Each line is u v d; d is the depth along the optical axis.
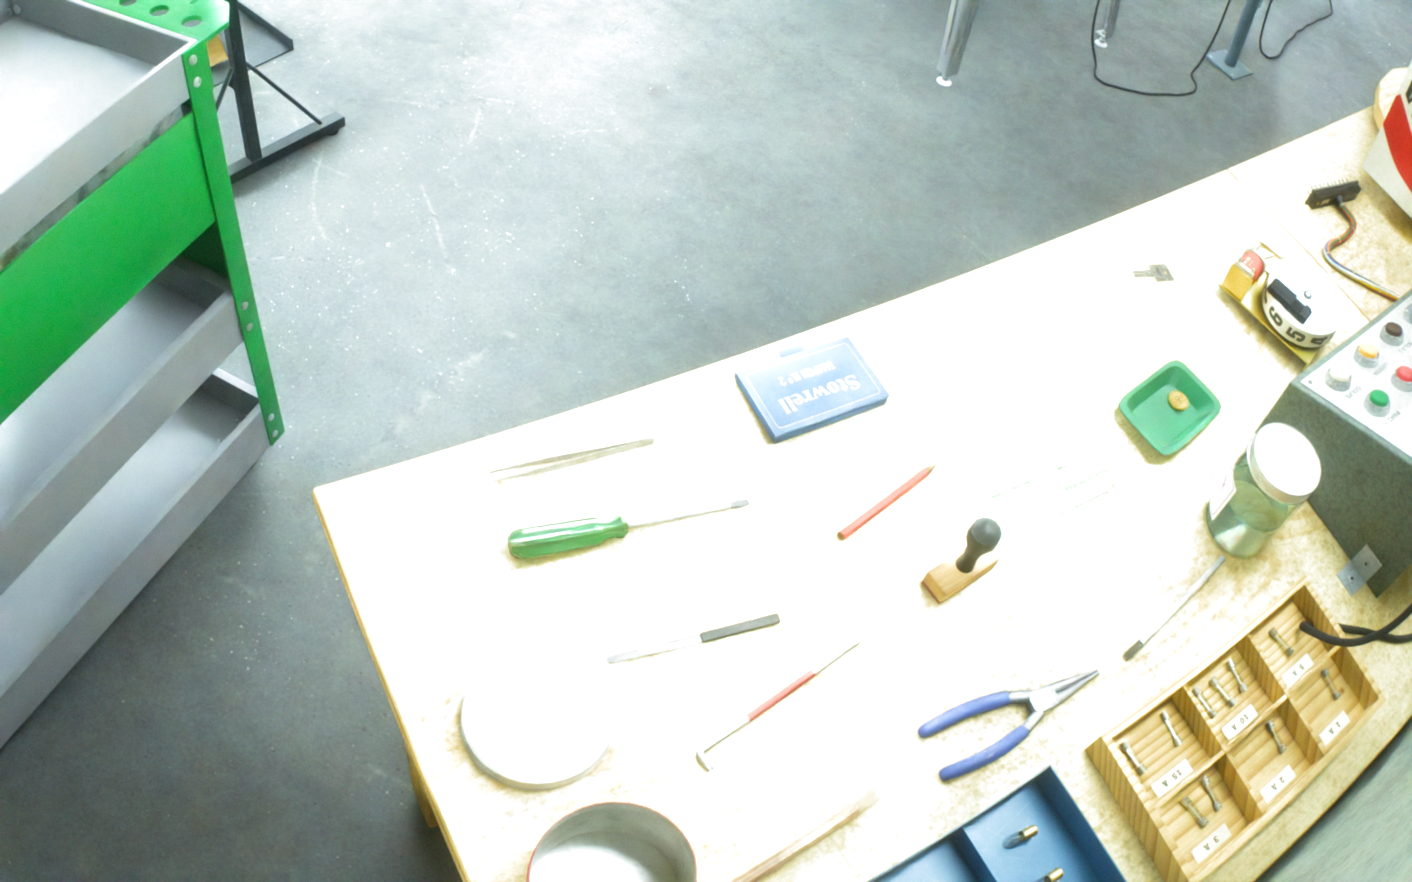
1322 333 0.861
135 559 1.440
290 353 1.891
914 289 1.969
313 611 1.539
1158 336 0.932
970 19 2.313
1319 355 0.900
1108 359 0.916
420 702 0.719
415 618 0.767
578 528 0.796
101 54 1.276
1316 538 0.749
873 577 0.776
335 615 1.534
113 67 1.255
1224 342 0.921
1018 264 1.007
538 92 2.405
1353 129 1.179
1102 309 0.961
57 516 1.257
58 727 1.387
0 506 1.291
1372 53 2.653
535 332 1.917
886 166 2.221
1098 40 2.582
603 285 1.993
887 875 0.604
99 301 1.200
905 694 0.703
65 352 1.177
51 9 1.300
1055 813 0.618
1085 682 0.683
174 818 1.299
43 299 1.117
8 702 1.275
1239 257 0.920
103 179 1.142
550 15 2.626
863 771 0.664
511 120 2.336
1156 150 2.266
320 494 0.845
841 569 0.783
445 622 0.765
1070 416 0.871
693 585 0.781
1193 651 0.694
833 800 0.650
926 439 0.865
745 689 0.717
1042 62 2.511
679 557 0.798
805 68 2.470
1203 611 0.718
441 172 2.220
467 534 0.818
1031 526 0.795
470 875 0.627
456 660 0.743
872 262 2.022
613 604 0.772
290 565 1.594
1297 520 0.765
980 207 2.128
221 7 1.245
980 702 0.680
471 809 0.661
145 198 1.209
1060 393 0.890
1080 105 2.385
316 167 2.238
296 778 1.350
